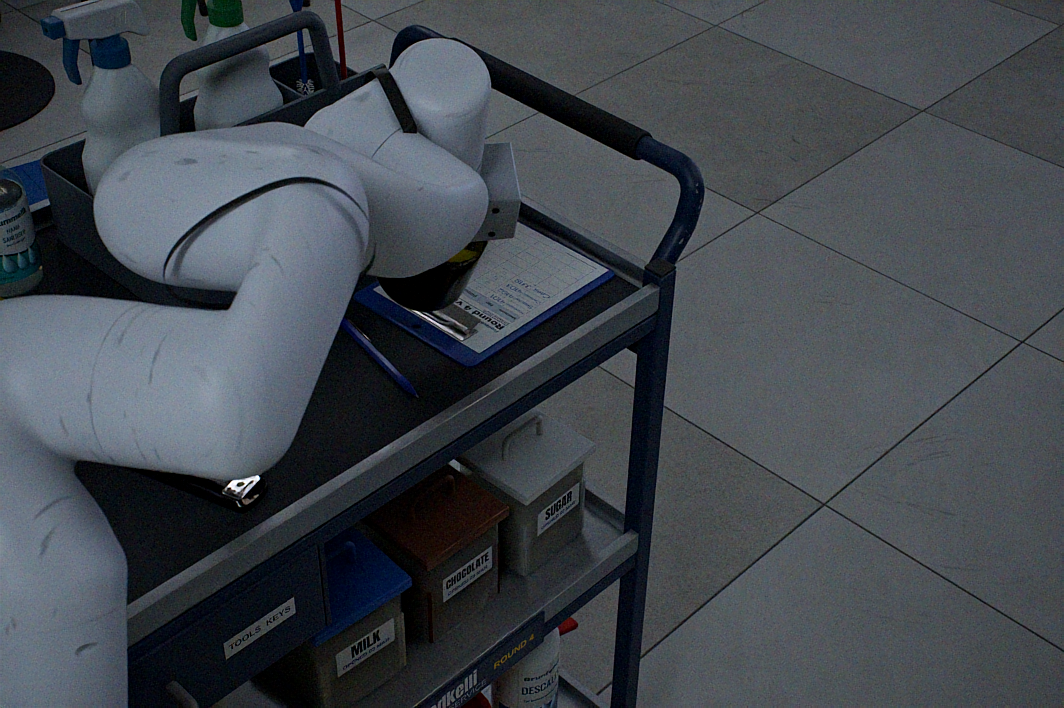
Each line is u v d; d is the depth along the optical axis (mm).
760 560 2444
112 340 714
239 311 709
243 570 1170
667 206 3295
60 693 701
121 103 1399
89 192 1456
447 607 1544
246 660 1224
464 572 1529
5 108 3519
